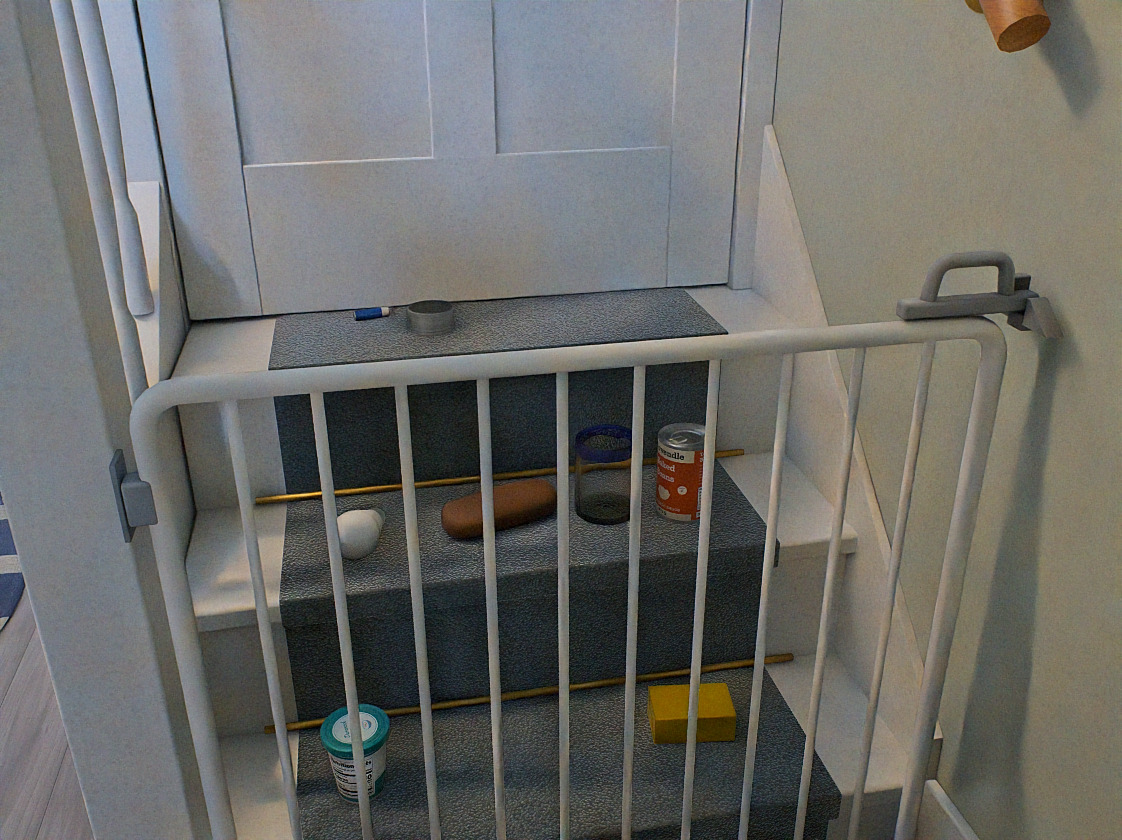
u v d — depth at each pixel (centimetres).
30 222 71.9
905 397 116.2
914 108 108.9
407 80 135.2
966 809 111.2
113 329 83.7
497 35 135.1
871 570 125.2
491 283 148.2
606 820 110.8
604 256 150.0
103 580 84.4
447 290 147.4
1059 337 89.4
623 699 128.7
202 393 77.0
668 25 138.9
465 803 113.2
